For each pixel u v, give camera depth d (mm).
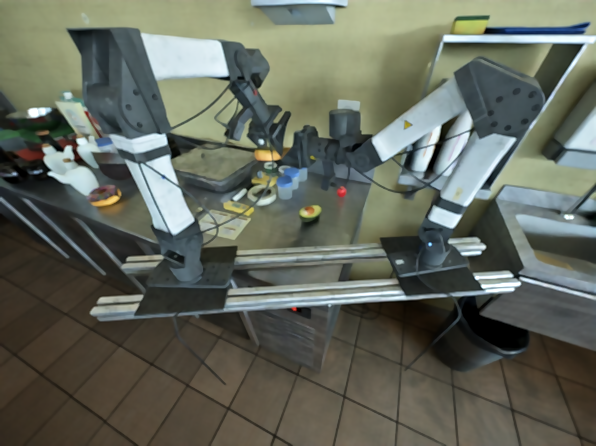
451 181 425
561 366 1184
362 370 1172
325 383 1129
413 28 638
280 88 883
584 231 724
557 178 731
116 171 965
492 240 777
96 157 947
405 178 732
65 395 1096
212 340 1288
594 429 998
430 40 640
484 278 557
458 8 583
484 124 334
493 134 344
